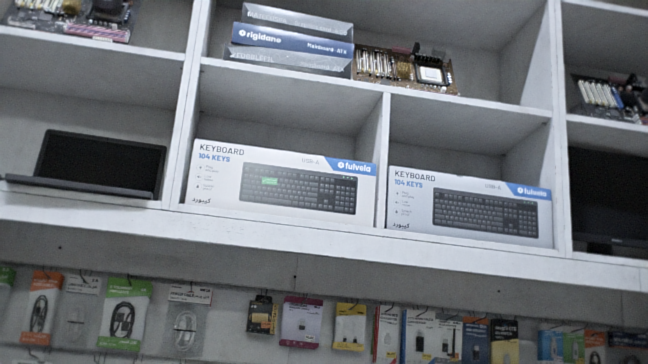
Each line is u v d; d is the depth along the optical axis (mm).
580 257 1608
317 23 1718
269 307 1681
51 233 1691
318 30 1712
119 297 1621
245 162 1536
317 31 1711
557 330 1812
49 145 1678
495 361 1757
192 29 1607
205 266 1735
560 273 1585
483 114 1735
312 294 1780
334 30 1724
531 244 1611
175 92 1754
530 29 1925
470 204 1611
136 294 1627
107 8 1615
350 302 1775
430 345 1740
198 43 1600
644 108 1901
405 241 1539
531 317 1872
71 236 1697
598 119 1744
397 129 1873
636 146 1856
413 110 1745
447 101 1678
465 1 1879
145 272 1703
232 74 1629
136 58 1588
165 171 1815
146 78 1687
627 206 1803
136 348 1589
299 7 1973
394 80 1806
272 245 1479
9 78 1751
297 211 1522
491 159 2009
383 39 2071
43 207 1415
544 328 1807
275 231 1491
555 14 1822
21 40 1547
